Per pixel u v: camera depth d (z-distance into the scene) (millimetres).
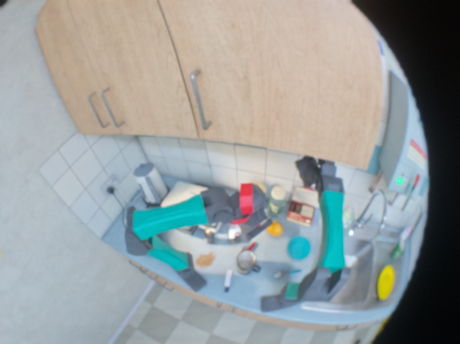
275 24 186
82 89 550
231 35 246
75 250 888
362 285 432
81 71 482
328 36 139
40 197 683
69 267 853
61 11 286
